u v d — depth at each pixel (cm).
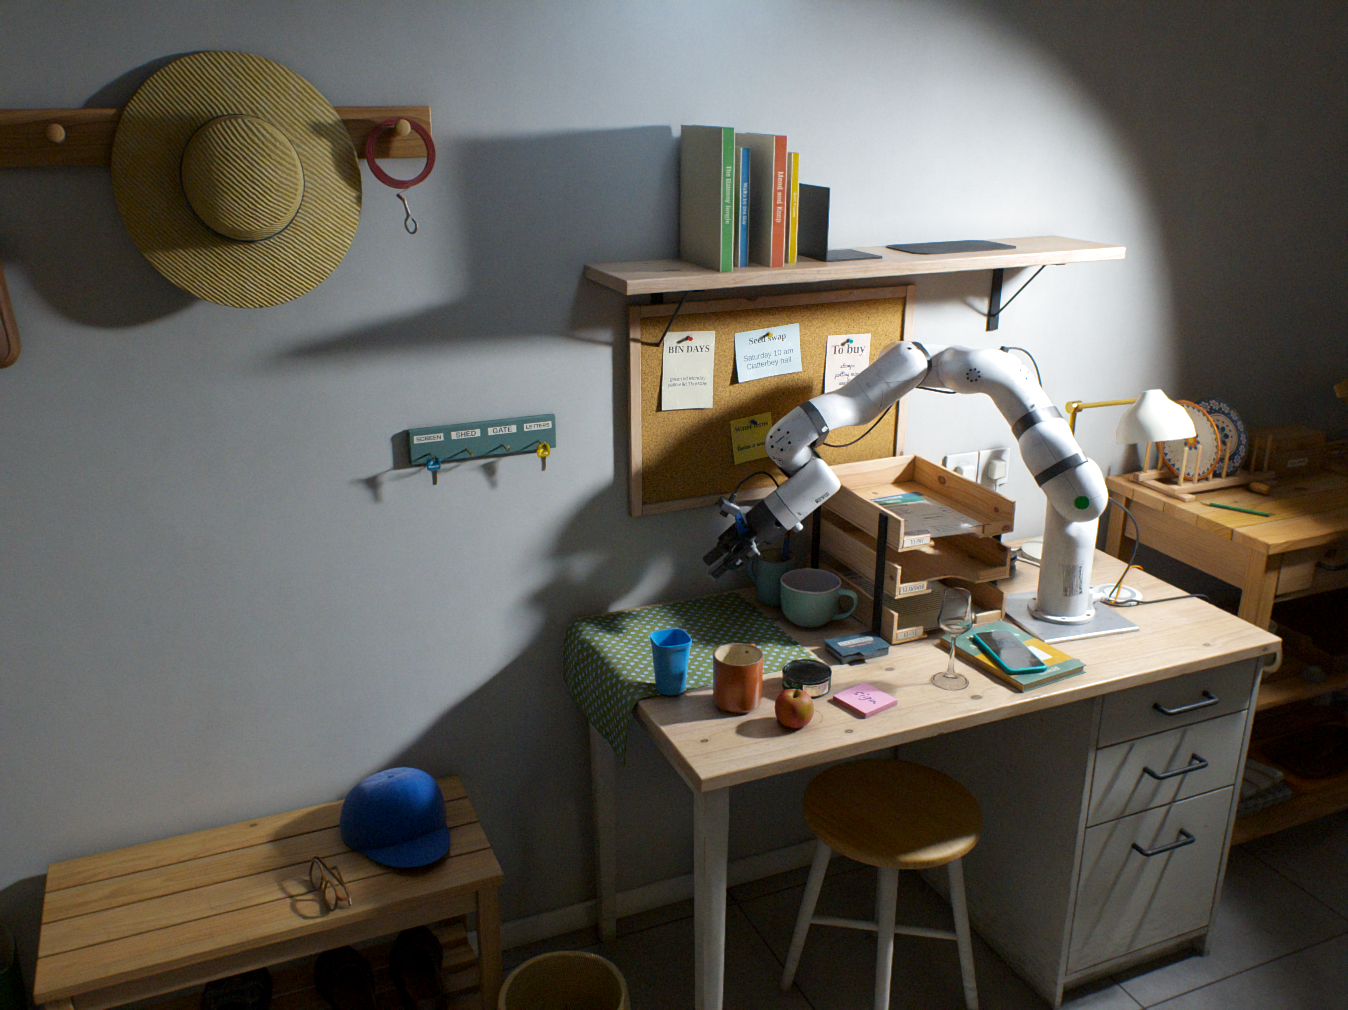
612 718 207.2
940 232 237.7
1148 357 269.9
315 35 182.2
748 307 224.0
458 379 207.8
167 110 174.4
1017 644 212.7
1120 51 241.3
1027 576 248.8
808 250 216.7
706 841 185.2
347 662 215.9
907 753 269.4
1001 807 238.8
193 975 185.7
